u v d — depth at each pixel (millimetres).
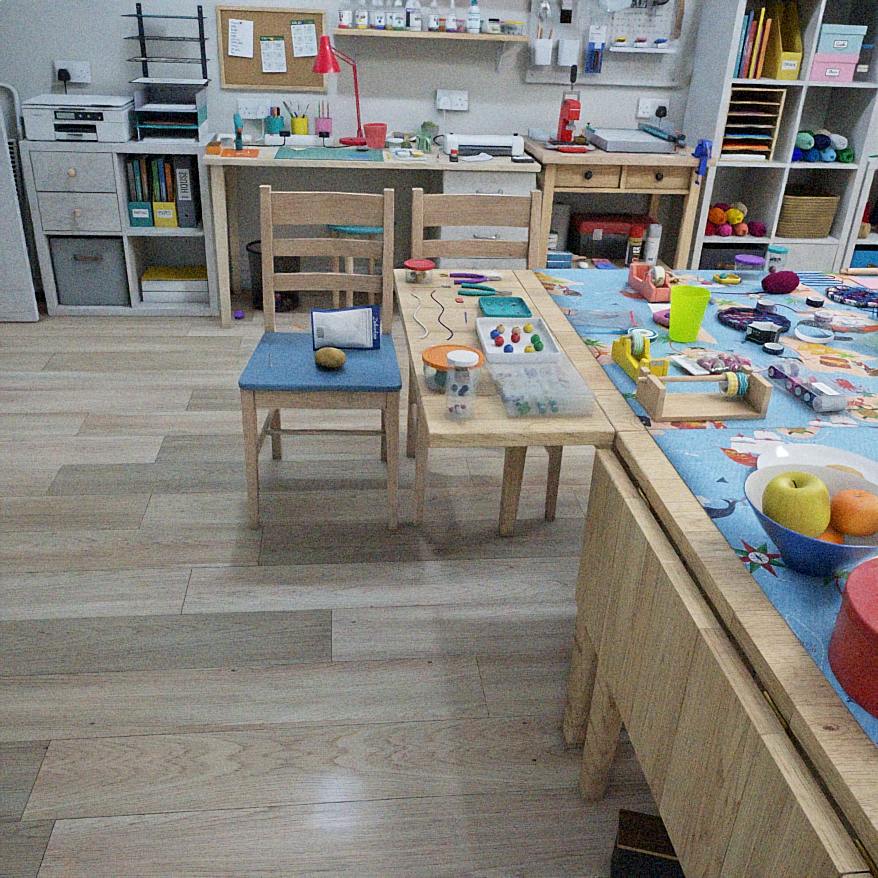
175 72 3864
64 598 2111
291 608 2111
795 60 3776
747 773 870
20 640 1970
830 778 779
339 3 3807
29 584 2154
